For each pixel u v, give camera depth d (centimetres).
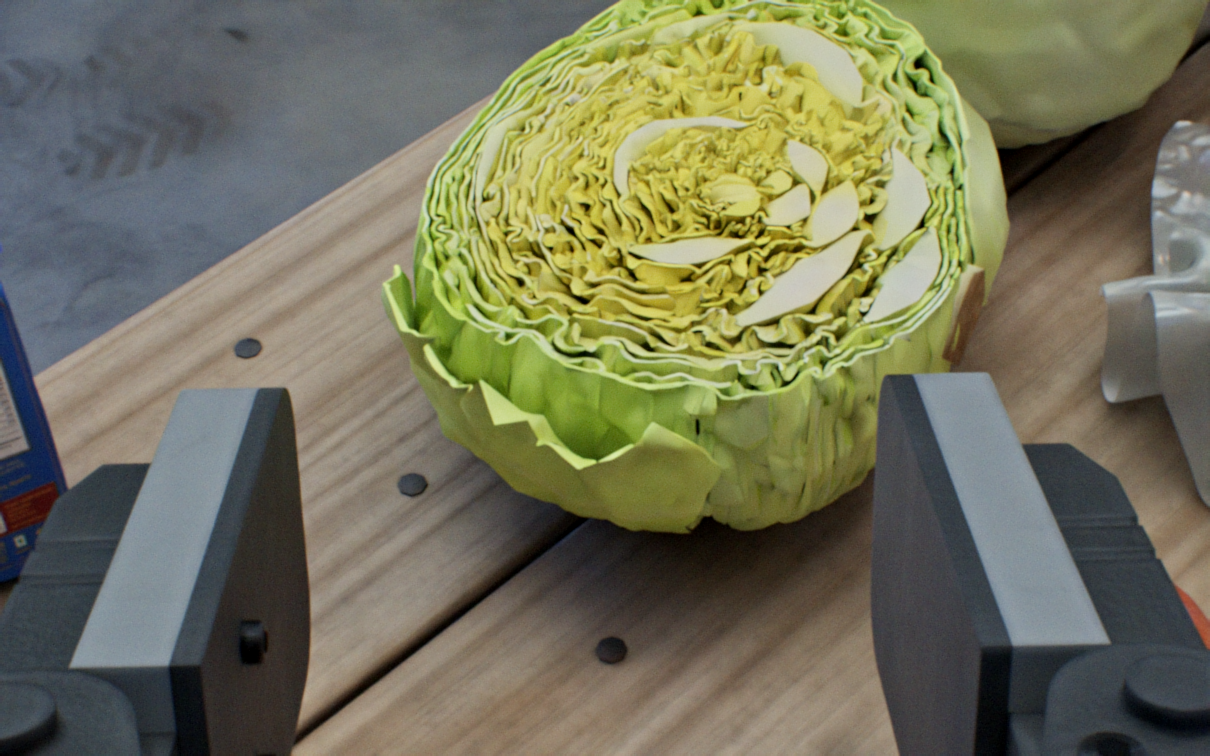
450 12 220.3
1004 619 10.8
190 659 10.5
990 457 12.5
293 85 212.5
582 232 55.3
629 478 52.8
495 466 56.2
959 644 11.2
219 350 65.4
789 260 54.5
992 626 10.7
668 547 59.8
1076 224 68.7
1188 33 66.9
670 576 59.1
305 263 68.0
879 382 52.7
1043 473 13.1
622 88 59.3
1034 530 11.6
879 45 60.5
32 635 11.5
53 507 12.9
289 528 13.7
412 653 58.1
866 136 58.4
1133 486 61.0
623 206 56.1
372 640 57.7
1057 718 9.8
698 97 59.1
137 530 11.7
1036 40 62.8
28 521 57.4
